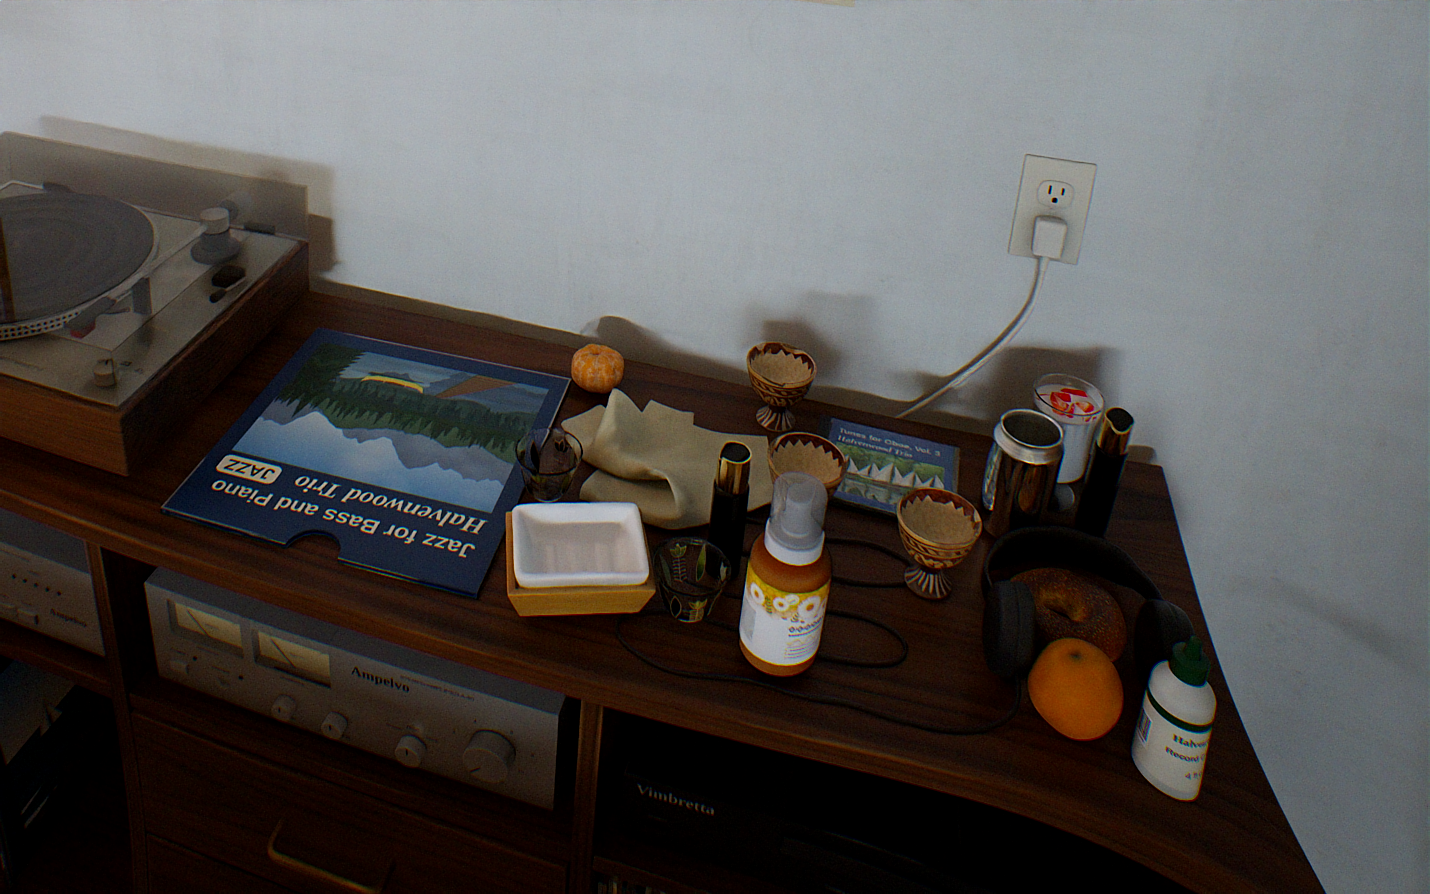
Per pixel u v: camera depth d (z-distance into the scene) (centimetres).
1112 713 77.4
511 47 124.3
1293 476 110.5
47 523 99.3
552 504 96.3
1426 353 103.3
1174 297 109.5
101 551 100.4
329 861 103.6
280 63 134.2
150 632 109.3
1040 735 79.8
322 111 134.3
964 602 93.1
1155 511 104.0
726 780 91.1
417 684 95.9
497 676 95.6
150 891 113.8
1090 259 111.1
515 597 88.1
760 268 122.4
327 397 116.4
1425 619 110.6
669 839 92.2
